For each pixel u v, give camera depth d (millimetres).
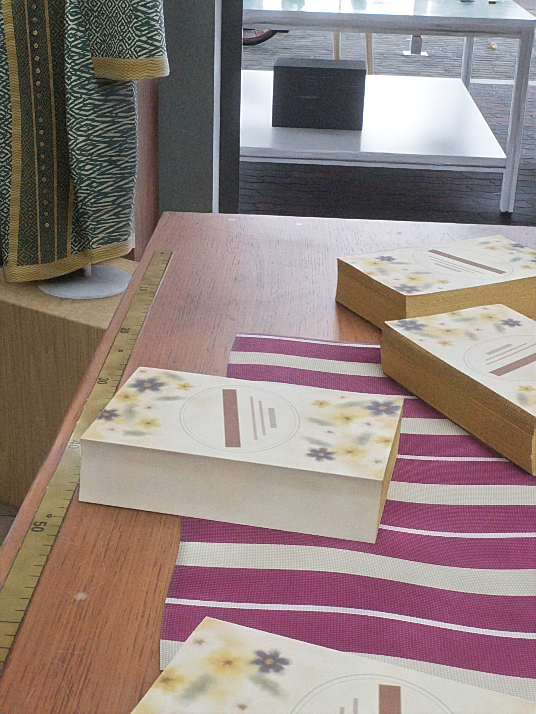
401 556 623
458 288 916
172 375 738
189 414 686
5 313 2182
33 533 631
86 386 817
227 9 2941
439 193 4823
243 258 1099
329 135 4699
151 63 1947
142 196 2657
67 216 2120
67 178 2090
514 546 636
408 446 744
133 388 717
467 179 5065
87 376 833
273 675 464
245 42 8749
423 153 4443
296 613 572
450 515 665
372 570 610
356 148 4489
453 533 647
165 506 656
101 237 2123
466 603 585
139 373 739
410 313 898
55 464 709
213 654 475
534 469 710
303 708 446
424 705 450
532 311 960
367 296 946
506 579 606
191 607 574
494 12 4390
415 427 771
